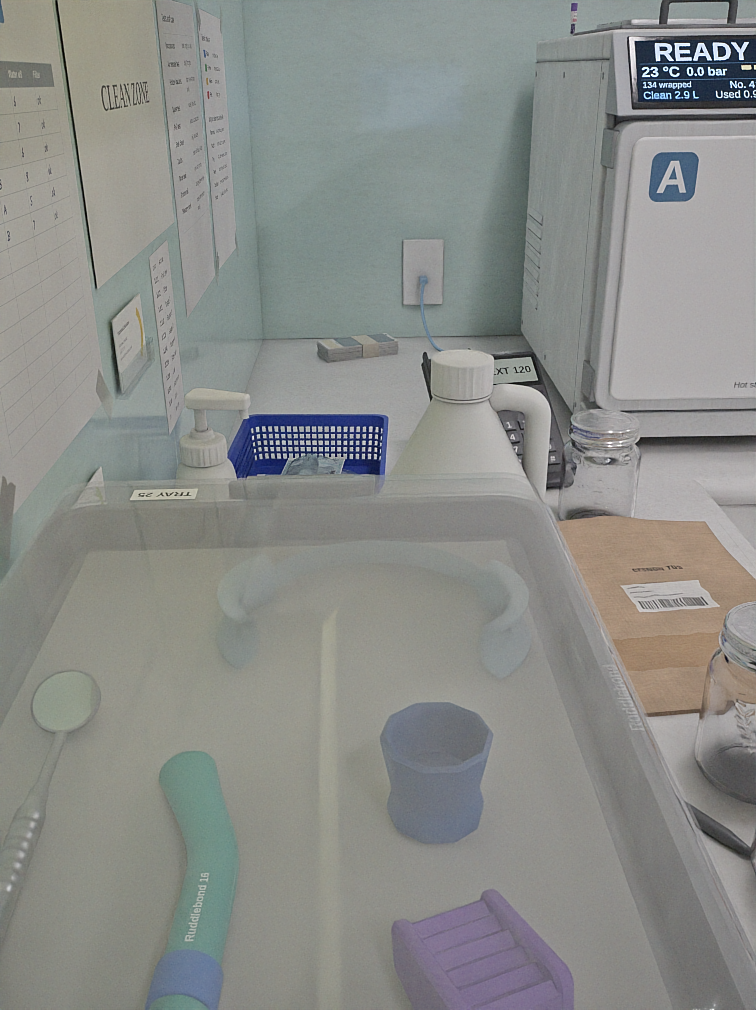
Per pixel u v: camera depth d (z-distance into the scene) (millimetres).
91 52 634
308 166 1606
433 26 1518
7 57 482
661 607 854
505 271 1687
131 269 746
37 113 527
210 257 1133
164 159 869
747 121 1026
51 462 546
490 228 1655
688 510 1049
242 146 1464
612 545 946
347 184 1619
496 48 1533
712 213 1060
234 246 1349
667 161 1035
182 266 955
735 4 1080
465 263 1680
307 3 1501
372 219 1645
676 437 1254
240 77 1454
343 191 1624
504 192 1629
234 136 1373
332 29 1517
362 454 1212
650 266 1084
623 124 1043
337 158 1601
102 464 654
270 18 1509
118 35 702
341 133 1584
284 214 1639
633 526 969
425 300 1698
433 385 653
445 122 1580
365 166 1607
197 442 703
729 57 1028
